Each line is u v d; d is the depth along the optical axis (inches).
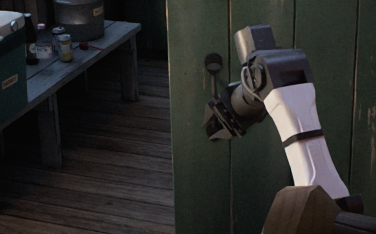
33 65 162.20
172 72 90.63
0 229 141.45
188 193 96.14
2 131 163.26
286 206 6.27
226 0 87.75
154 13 206.91
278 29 89.01
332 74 91.00
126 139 171.38
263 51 54.34
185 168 94.95
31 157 165.11
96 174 158.13
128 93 188.41
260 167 95.04
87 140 171.40
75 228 141.17
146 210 145.88
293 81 52.40
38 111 157.02
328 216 6.27
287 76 52.10
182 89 91.38
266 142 93.90
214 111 58.74
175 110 92.29
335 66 90.66
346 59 90.38
